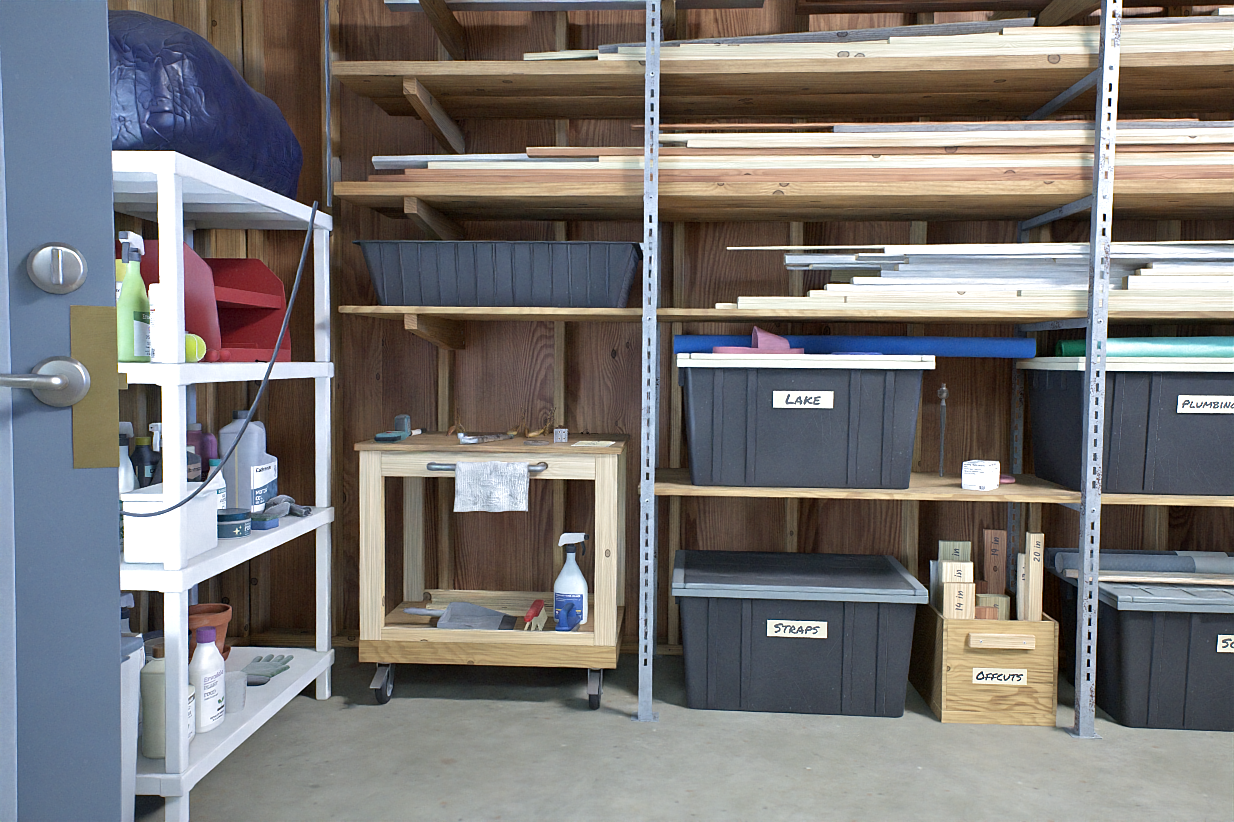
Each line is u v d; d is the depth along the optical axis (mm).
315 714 2852
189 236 2930
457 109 3183
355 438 3556
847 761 2554
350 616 3592
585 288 2867
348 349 3541
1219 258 2714
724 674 2888
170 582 2074
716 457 2854
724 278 3448
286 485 3581
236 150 2375
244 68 3419
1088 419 2701
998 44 2713
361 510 2880
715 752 2601
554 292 2876
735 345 3108
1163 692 2805
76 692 1265
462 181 2810
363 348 3537
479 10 3244
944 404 3163
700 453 2861
